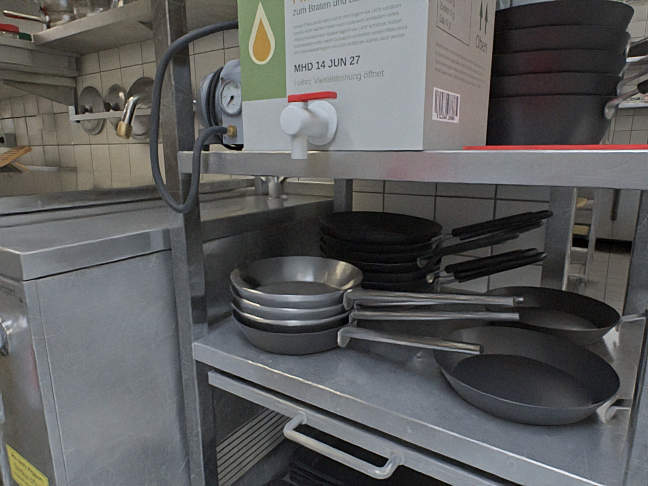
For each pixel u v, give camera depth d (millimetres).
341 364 696
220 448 940
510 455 490
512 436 519
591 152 394
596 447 499
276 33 562
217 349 750
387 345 762
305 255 1128
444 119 523
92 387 686
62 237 677
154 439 797
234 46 1442
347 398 606
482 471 543
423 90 466
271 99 587
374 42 488
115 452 733
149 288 751
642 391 405
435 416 559
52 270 614
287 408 680
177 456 847
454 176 467
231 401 958
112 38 1655
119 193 970
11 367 684
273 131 595
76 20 1567
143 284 741
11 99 2378
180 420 843
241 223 917
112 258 687
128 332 727
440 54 489
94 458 703
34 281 598
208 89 723
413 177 492
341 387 628
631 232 4227
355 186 1283
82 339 664
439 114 508
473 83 595
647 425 407
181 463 858
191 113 719
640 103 4255
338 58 518
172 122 699
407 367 685
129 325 727
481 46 604
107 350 700
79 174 1279
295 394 661
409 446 589
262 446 1068
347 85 517
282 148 591
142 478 785
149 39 1668
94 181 1095
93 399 690
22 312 620
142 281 738
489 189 1074
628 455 422
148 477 796
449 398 599
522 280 1071
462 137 584
